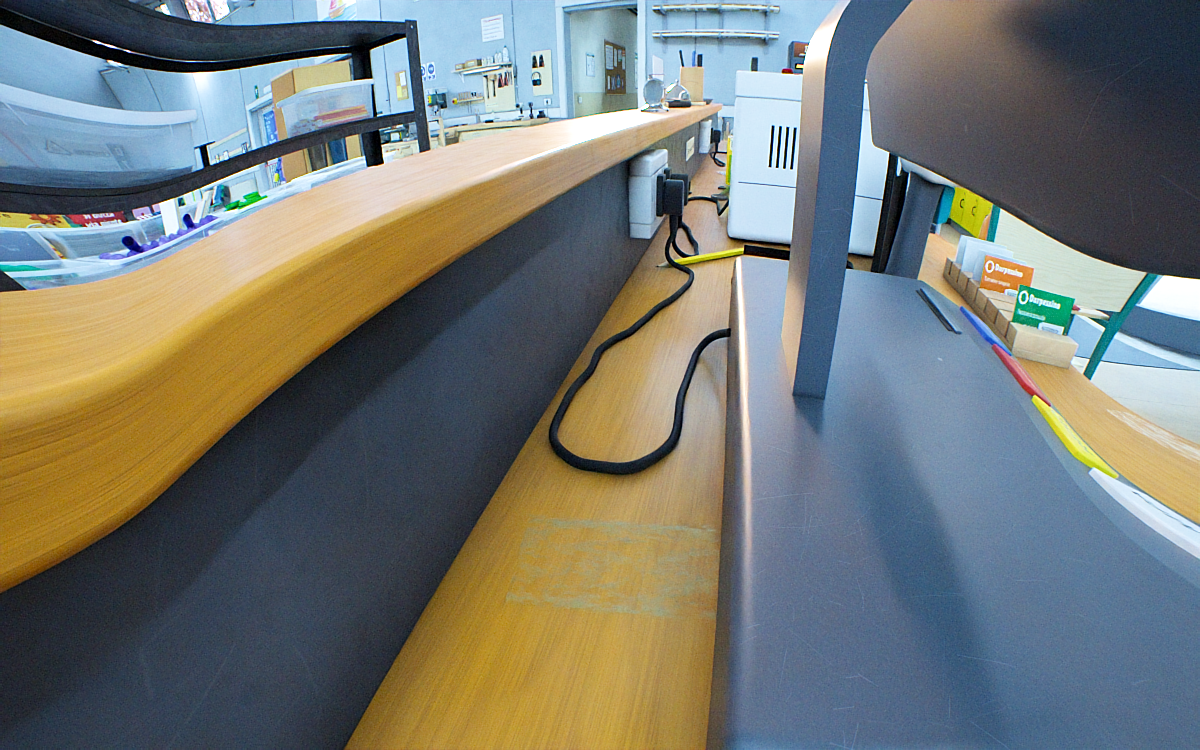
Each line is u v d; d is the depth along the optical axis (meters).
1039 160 0.106
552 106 6.298
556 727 0.155
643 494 0.253
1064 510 0.133
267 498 0.109
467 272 0.205
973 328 0.293
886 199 0.468
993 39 0.116
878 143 0.290
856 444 0.180
